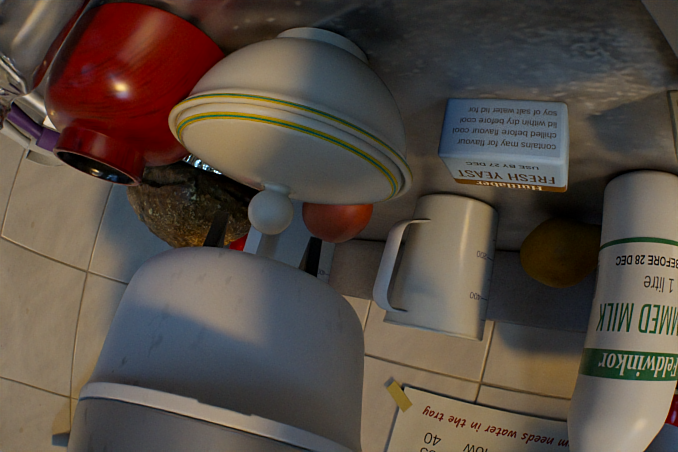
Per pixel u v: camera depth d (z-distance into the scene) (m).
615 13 0.117
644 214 0.214
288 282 0.114
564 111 0.190
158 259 0.114
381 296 0.347
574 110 0.196
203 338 0.094
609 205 0.247
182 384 0.084
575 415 0.216
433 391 0.548
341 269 0.688
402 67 0.207
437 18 0.163
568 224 0.330
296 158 0.164
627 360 0.194
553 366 0.460
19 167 0.539
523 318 0.485
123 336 0.094
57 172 0.604
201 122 0.160
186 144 0.189
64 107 0.178
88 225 0.659
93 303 0.667
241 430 0.071
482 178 0.228
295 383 0.095
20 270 0.548
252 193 0.551
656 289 0.196
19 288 0.544
